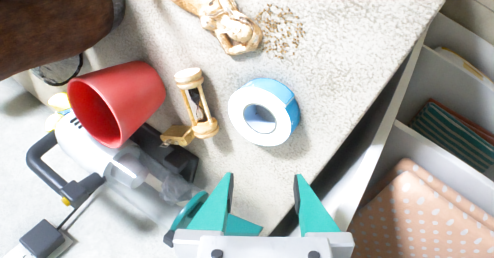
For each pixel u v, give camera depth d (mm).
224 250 163
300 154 397
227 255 160
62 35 326
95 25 354
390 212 436
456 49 927
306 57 316
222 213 212
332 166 688
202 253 160
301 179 248
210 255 159
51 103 574
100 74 379
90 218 585
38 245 487
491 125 670
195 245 185
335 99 328
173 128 476
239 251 162
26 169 606
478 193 413
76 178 630
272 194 471
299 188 238
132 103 390
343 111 332
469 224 387
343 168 478
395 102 459
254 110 386
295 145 392
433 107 667
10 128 654
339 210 301
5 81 735
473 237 387
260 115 392
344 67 303
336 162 660
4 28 271
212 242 167
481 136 663
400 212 426
